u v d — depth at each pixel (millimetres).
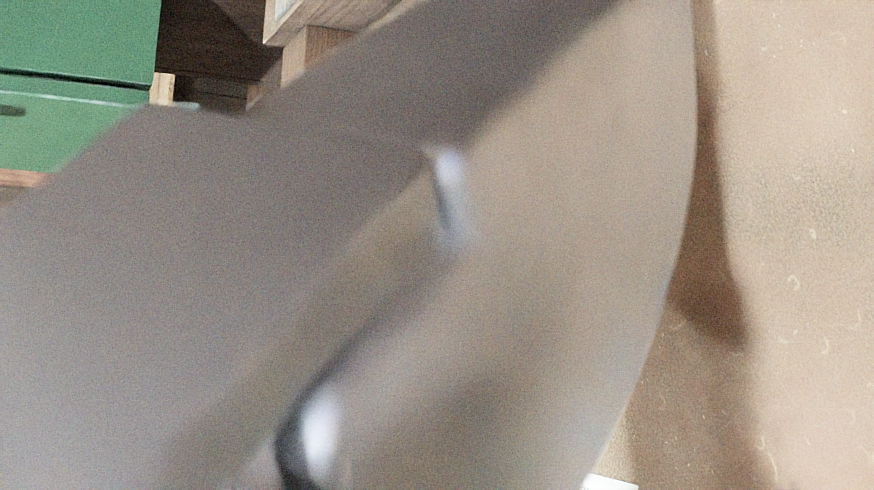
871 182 335
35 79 788
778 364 369
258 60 1109
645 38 50
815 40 364
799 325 361
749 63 398
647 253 54
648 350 443
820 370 349
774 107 383
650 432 435
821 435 345
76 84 801
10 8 785
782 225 374
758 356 379
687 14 60
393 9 752
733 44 408
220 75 1163
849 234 343
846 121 348
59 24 800
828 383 345
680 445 416
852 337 337
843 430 335
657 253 56
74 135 905
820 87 361
